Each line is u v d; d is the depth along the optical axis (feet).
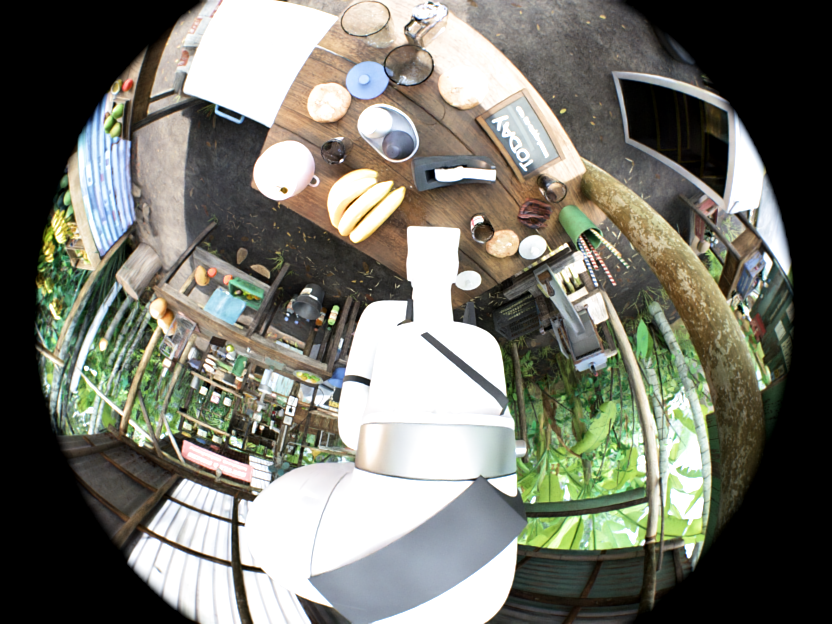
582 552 2.288
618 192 0.834
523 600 1.290
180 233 4.686
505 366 9.450
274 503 0.181
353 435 0.877
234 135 2.746
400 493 0.191
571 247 2.026
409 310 0.449
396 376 0.326
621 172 2.804
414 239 1.690
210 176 3.402
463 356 0.331
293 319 8.537
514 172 1.211
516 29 1.206
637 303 5.746
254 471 8.906
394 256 1.962
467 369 0.290
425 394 0.294
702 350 0.364
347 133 1.098
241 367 4.977
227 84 0.840
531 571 2.216
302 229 4.994
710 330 0.324
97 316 2.927
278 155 1.000
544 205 1.352
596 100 1.834
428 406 0.280
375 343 1.211
